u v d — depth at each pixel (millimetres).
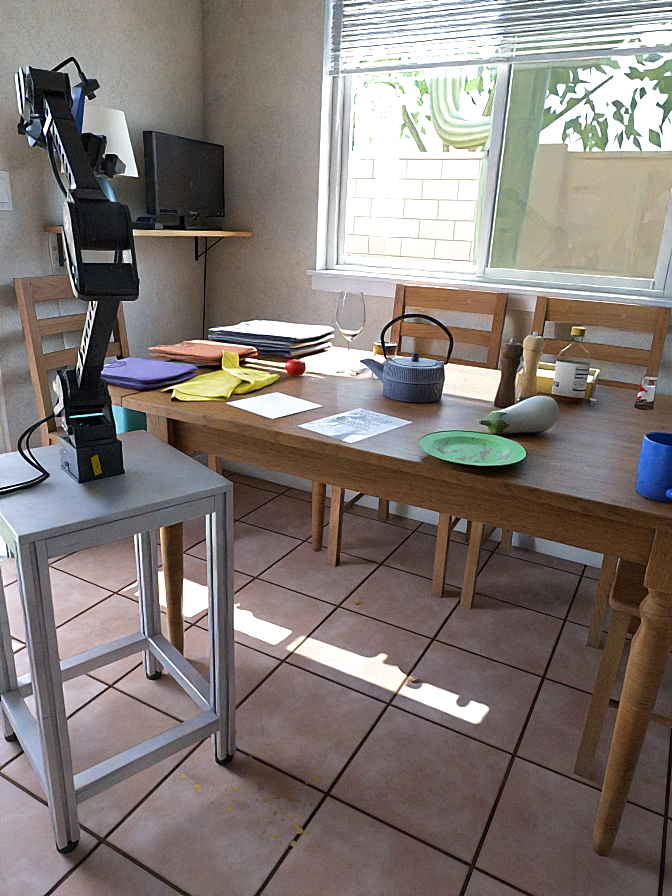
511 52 2095
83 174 969
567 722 1614
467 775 1445
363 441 1269
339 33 2346
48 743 1132
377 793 1389
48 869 1198
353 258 2626
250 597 2085
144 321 2598
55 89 1077
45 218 2123
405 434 1323
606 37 1962
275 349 1980
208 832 1284
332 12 2351
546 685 1742
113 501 1129
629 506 1021
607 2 1930
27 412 2208
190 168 2446
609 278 2171
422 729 1571
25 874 1187
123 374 1591
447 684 1729
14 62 1932
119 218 911
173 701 1625
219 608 1299
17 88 1122
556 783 1435
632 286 2144
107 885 1174
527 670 1799
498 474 1130
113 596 2057
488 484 1116
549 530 1147
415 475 1247
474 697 1686
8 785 1368
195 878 1194
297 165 2521
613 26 1937
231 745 1435
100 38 2170
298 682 1712
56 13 2017
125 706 1602
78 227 897
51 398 2282
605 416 1518
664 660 1103
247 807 1342
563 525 1132
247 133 2588
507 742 1543
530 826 1328
